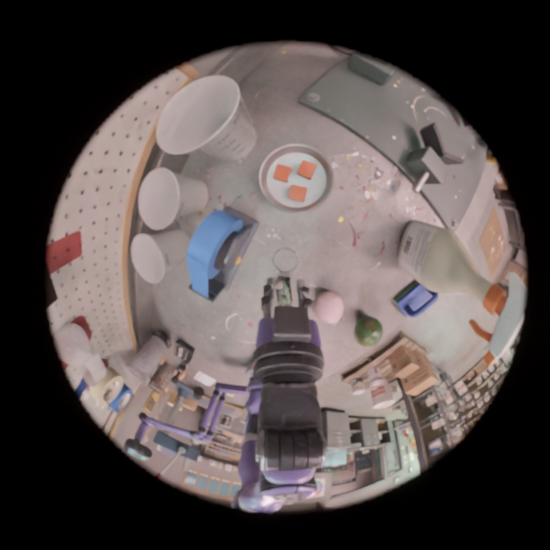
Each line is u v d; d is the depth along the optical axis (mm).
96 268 152
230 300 375
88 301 146
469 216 212
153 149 159
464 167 156
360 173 231
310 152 213
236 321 403
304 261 315
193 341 473
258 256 320
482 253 944
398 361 1318
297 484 52
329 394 2182
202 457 1093
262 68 132
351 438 2402
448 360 1752
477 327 96
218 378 575
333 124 194
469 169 153
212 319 411
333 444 1734
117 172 111
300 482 53
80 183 60
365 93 140
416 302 306
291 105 182
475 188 168
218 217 201
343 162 227
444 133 135
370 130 181
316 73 135
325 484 1219
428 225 201
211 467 1037
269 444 70
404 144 179
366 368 1613
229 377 554
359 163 223
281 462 59
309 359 123
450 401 1971
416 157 165
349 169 231
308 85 154
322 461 60
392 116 155
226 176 254
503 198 483
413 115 139
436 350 1619
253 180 256
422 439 758
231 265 286
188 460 373
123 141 84
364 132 185
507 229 685
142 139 111
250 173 250
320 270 320
